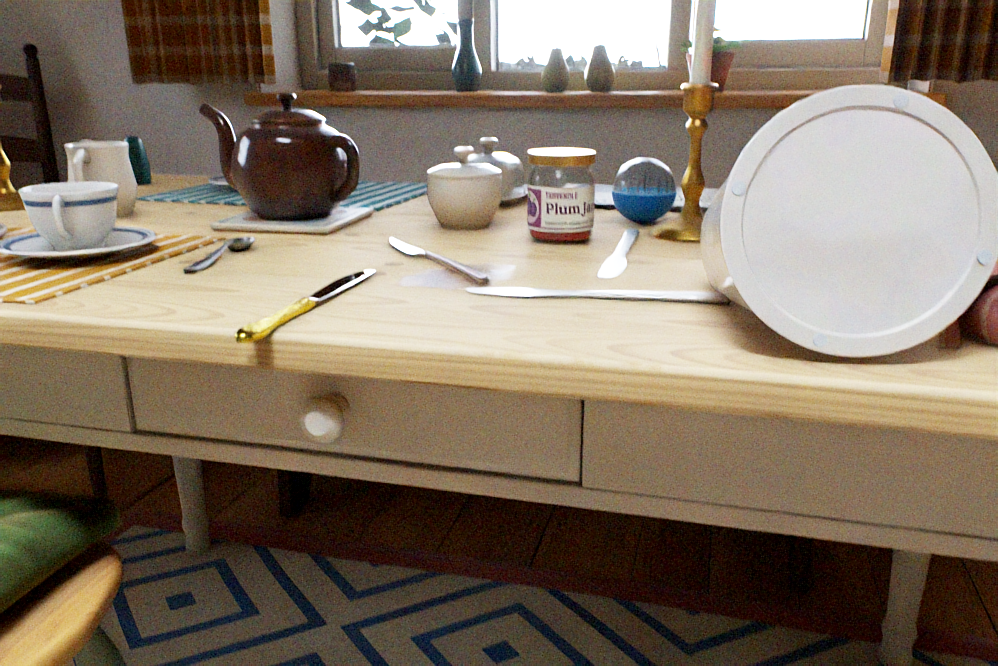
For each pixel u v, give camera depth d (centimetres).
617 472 61.4
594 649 140.0
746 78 179.9
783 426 57.1
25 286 72.2
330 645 141.4
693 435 59.0
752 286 52.6
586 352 55.3
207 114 105.3
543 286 72.6
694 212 93.1
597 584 157.8
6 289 71.3
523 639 142.6
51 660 73.3
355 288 72.1
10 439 223.6
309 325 61.5
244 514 184.7
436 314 64.2
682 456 59.7
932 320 51.7
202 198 123.5
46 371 73.0
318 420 62.8
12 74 205.2
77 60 199.3
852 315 52.3
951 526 56.1
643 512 61.9
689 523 180.1
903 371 51.5
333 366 59.0
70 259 81.8
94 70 198.9
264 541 173.0
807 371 51.6
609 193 123.9
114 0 192.1
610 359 53.9
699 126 90.1
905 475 55.9
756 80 179.5
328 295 67.7
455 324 61.6
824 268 52.3
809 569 163.4
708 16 86.9
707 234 63.8
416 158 184.1
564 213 88.3
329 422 62.7
